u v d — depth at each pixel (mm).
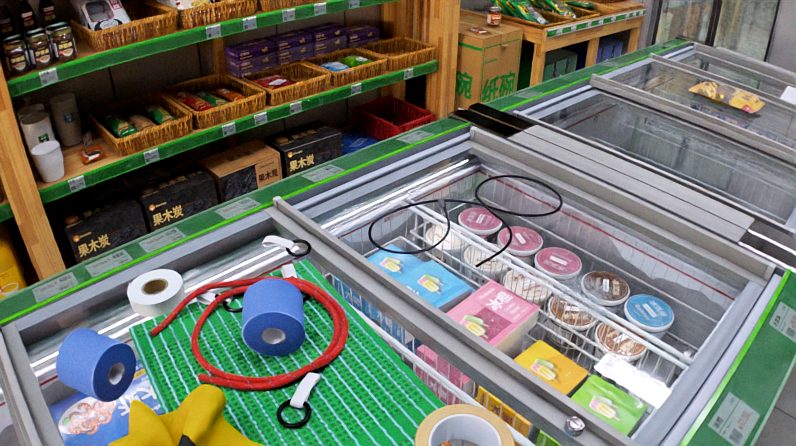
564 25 3023
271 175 2424
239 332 808
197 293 842
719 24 5666
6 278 1738
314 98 2368
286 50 2479
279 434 665
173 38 1818
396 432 673
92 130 2090
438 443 654
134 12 1995
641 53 2106
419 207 1259
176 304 843
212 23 1916
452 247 1299
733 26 6176
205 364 741
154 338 789
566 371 971
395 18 2922
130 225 2045
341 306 862
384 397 719
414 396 721
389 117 3192
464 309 1038
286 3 2090
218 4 1886
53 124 2039
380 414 696
